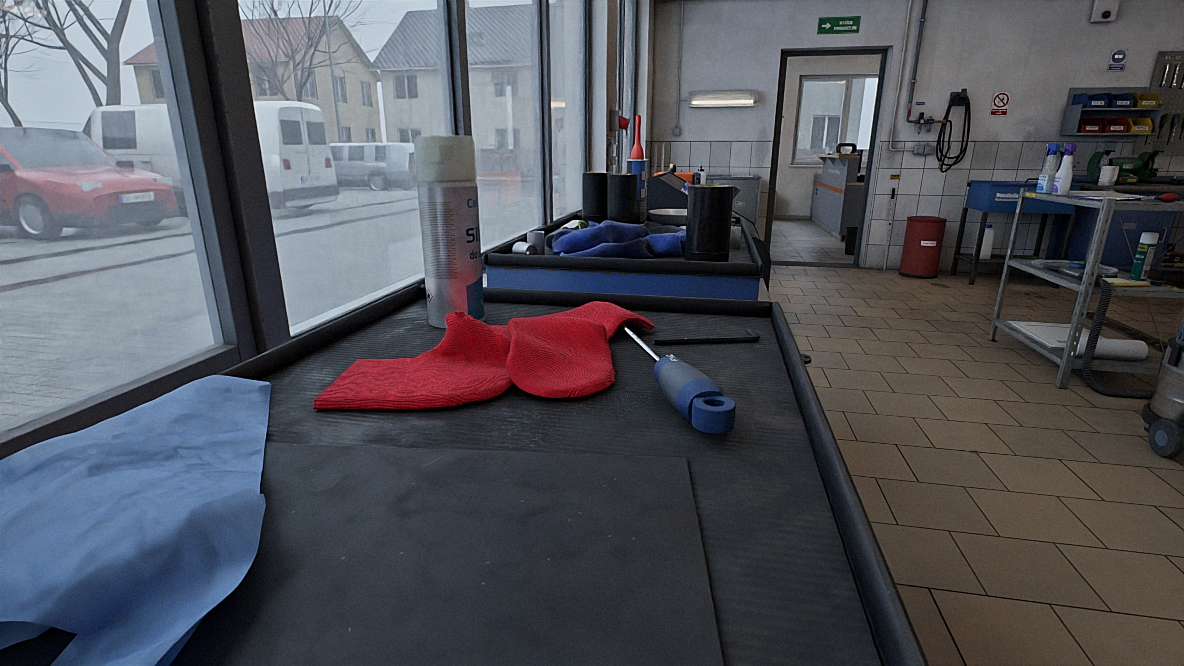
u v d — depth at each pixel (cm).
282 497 32.0
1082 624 143.4
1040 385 290.3
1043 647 136.8
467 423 41.4
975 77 511.2
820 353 336.5
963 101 517.7
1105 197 285.3
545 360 48.6
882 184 552.0
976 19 498.7
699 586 25.5
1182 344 222.7
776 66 541.6
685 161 583.3
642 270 93.7
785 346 54.3
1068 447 229.5
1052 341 309.8
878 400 273.3
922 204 549.7
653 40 555.1
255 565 26.7
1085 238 486.7
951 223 549.3
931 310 427.0
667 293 94.2
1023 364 319.1
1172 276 523.5
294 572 26.3
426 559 27.2
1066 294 474.6
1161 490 200.0
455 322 49.7
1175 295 264.2
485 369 48.2
